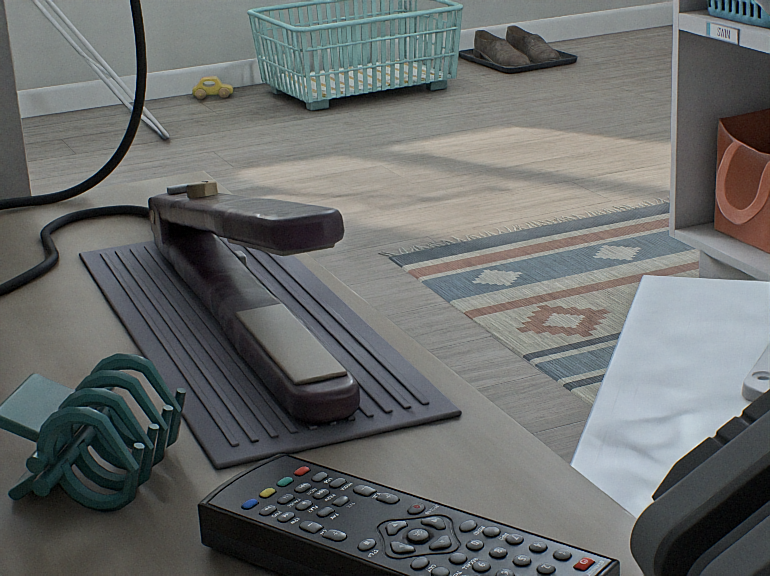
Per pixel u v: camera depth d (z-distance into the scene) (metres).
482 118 4.226
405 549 0.525
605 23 5.250
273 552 0.548
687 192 2.866
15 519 0.605
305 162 3.886
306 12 4.795
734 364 1.096
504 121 4.181
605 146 3.885
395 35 4.840
